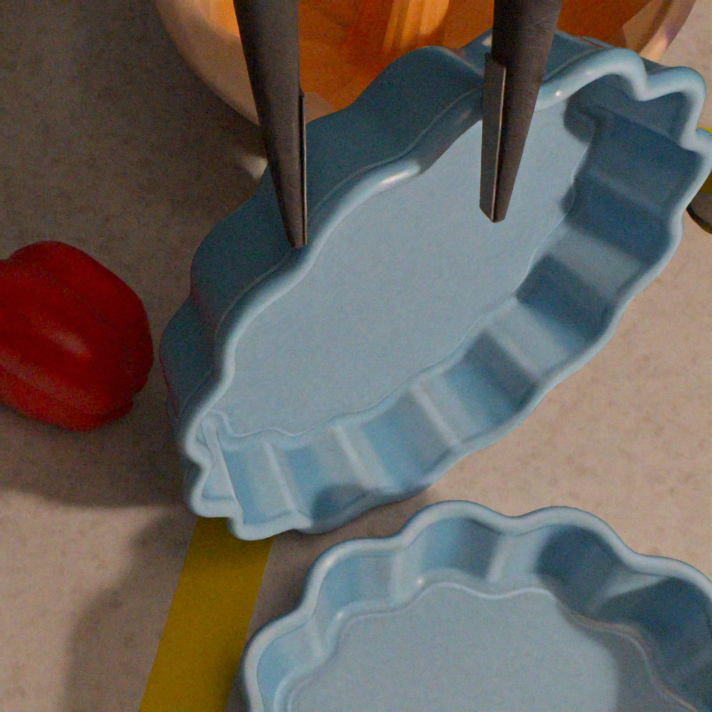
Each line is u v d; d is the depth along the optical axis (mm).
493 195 423
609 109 519
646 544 629
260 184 466
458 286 584
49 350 592
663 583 585
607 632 610
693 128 497
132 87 714
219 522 636
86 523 637
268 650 576
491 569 609
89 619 621
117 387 605
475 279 586
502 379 626
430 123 432
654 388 655
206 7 632
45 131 706
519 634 610
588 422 650
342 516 618
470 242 561
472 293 595
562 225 588
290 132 405
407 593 616
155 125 707
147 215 690
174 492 641
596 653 606
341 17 723
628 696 600
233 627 619
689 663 588
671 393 654
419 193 515
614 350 661
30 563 631
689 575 575
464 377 634
